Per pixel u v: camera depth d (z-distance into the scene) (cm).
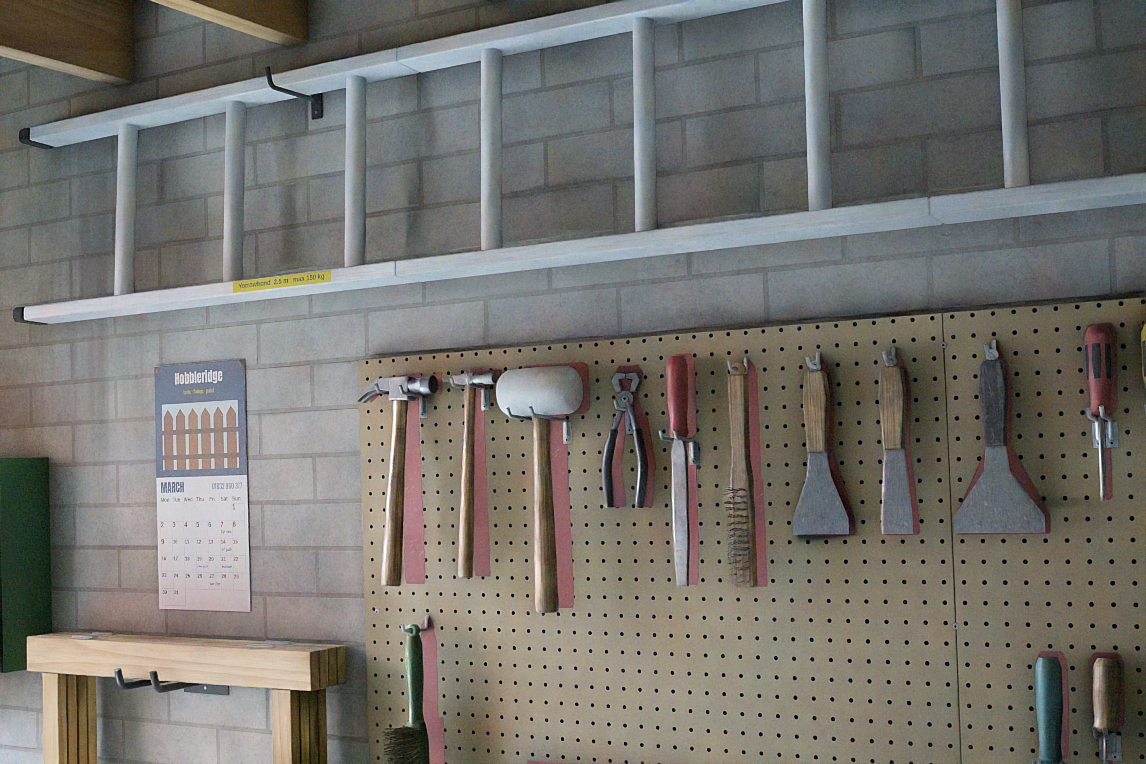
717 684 195.8
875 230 184.6
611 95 209.4
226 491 243.5
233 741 241.6
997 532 175.9
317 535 233.8
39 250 268.7
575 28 204.5
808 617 189.7
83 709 251.6
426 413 220.7
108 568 257.3
